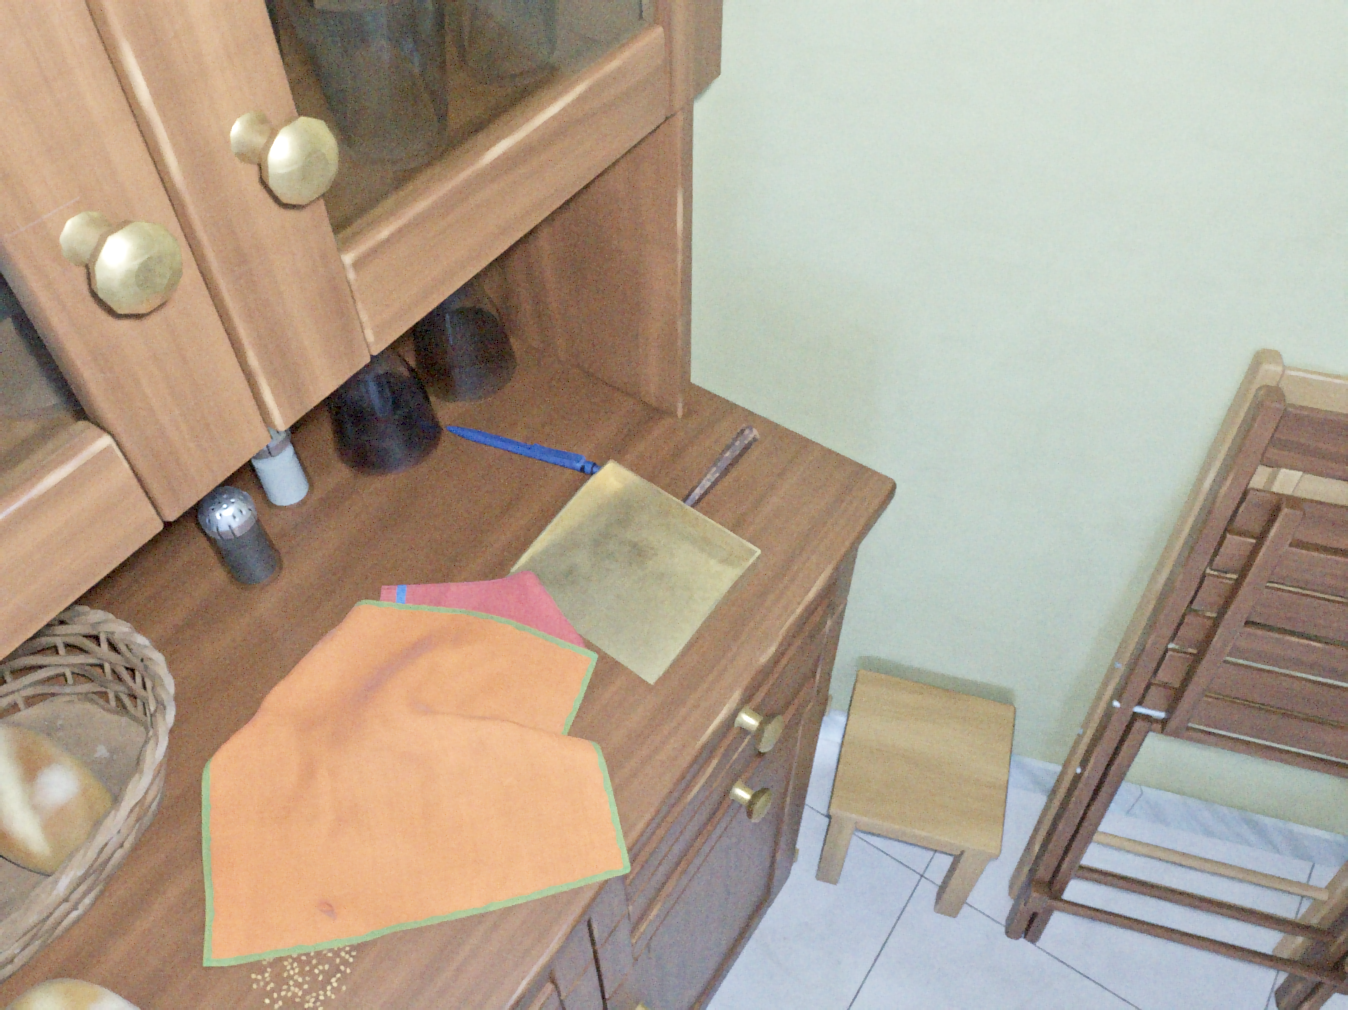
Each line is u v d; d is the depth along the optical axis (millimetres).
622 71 579
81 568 425
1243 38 780
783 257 1036
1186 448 1076
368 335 507
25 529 396
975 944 1502
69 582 423
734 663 763
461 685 747
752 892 1331
